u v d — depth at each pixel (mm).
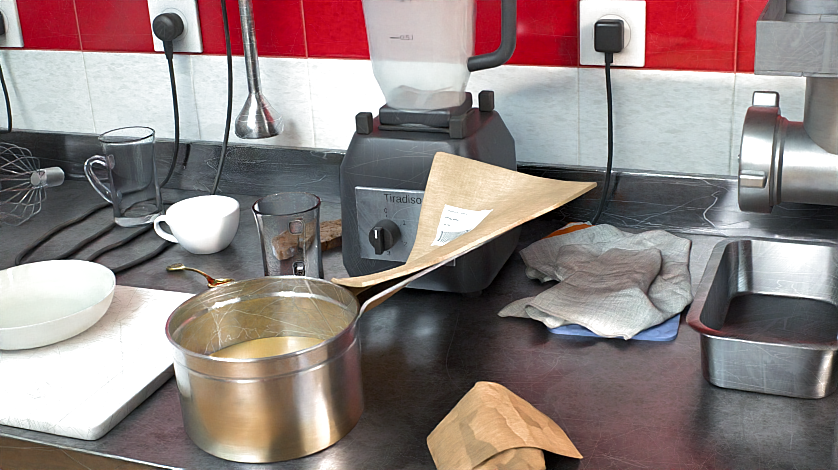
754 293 1287
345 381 1035
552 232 1504
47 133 1828
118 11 1710
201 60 1685
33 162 1686
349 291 1096
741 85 1395
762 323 1218
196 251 1498
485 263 1307
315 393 1009
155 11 1673
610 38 1403
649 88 1441
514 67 1501
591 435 1032
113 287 1282
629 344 1194
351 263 1352
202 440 1033
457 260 1299
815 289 1261
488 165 1255
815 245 1247
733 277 1282
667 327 1216
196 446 1055
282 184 1688
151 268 1470
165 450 1051
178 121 1700
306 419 1011
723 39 1383
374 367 1180
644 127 1463
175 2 1654
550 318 1226
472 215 1248
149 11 1678
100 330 1268
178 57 1699
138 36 1713
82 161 1820
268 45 1632
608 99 1436
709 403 1072
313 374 1001
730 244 1269
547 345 1203
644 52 1420
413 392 1126
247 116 1585
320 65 1611
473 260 1298
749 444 1002
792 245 1256
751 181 1055
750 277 1285
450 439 992
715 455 989
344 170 1319
